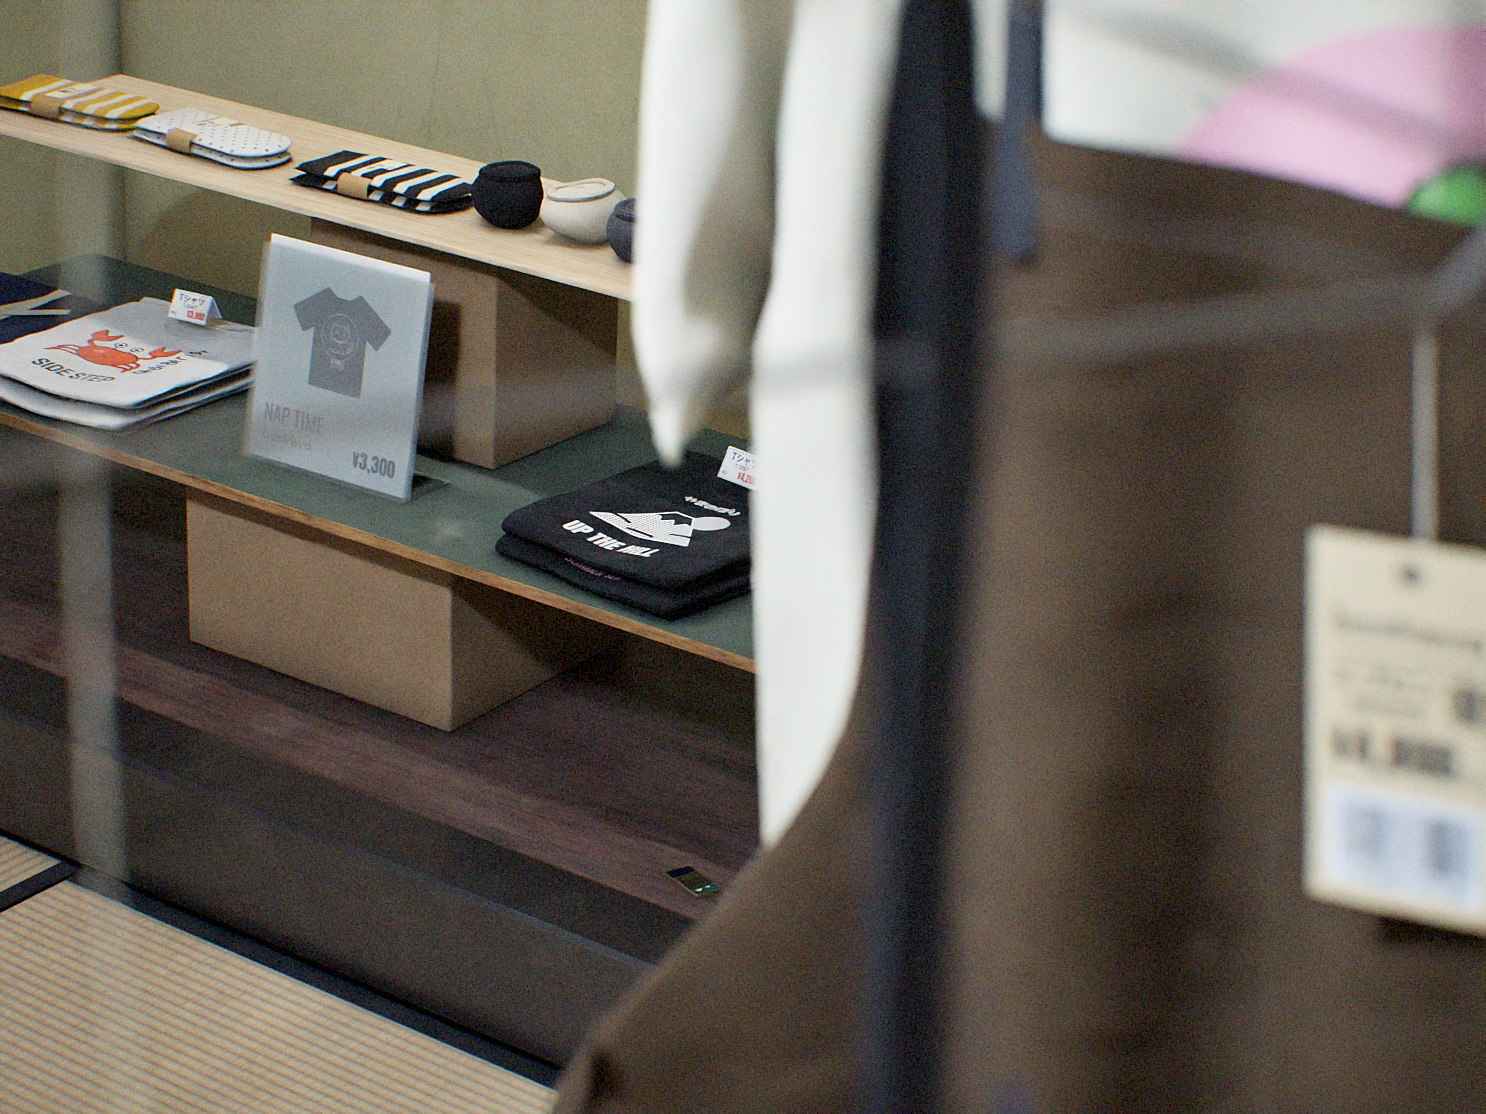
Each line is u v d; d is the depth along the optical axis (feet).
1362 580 2.354
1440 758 2.361
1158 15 2.683
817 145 2.917
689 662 11.416
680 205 2.997
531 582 10.178
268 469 10.961
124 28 14.064
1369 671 2.372
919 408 1.323
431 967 9.966
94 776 1.258
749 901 2.855
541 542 10.193
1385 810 2.399
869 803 2.782
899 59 1.319
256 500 10.750
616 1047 2.932
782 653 3.157
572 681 11.235
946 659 1.375
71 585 11.811
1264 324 1.420
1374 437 2.363
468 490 10.859
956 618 1.369
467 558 10.332
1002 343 1.369
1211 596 2.508
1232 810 2.568
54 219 14.043
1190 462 2.477
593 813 10.343
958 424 1.332
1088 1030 2.664
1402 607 2.342
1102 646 2.552
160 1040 9.839
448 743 10.758
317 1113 9.508
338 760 10.612
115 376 11.390
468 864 9.959
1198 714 2.549
